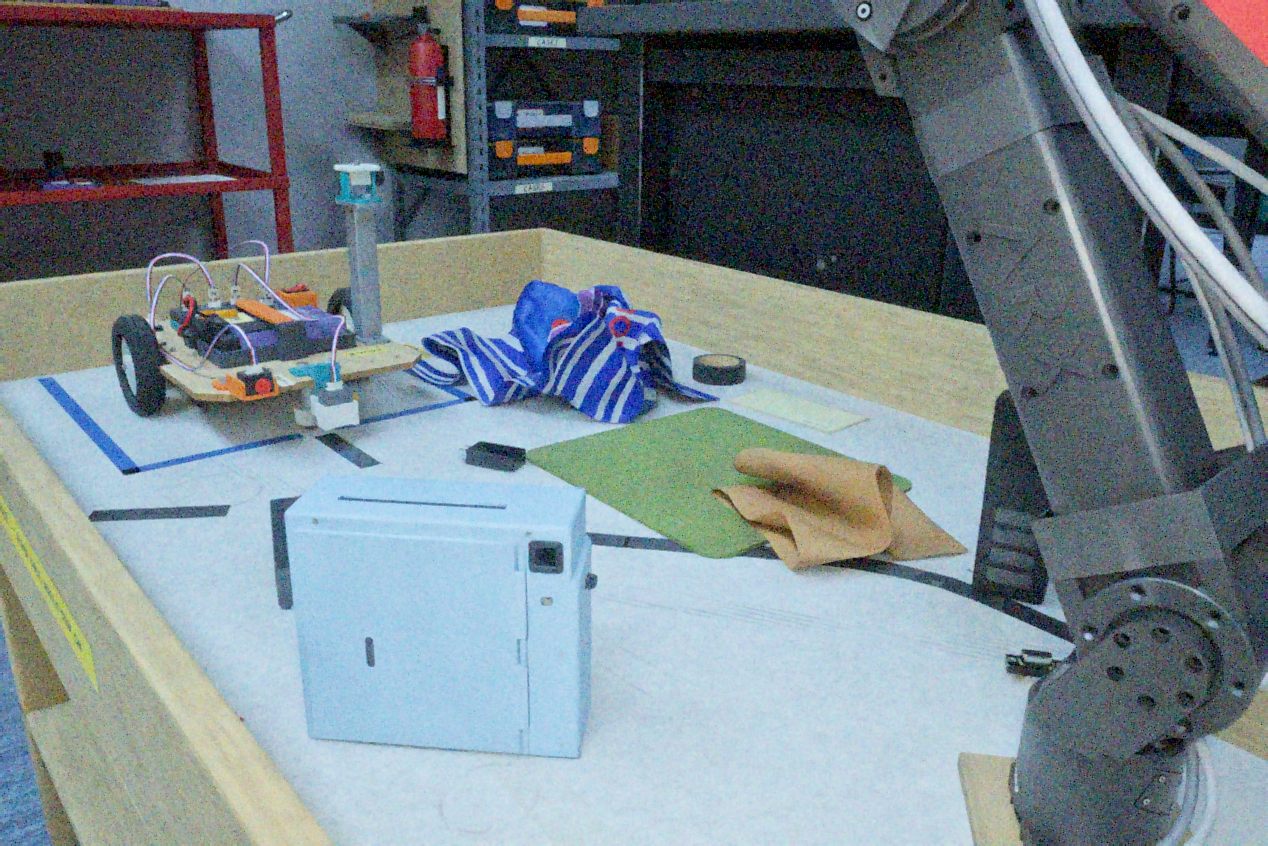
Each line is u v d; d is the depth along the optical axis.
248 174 2.547
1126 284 0.355
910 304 1.161
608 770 0.469
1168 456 0.347
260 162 2.809
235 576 0.638
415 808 0.442
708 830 0.433
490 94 3.198
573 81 3.396
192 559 0.658
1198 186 0.377
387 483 0.479
